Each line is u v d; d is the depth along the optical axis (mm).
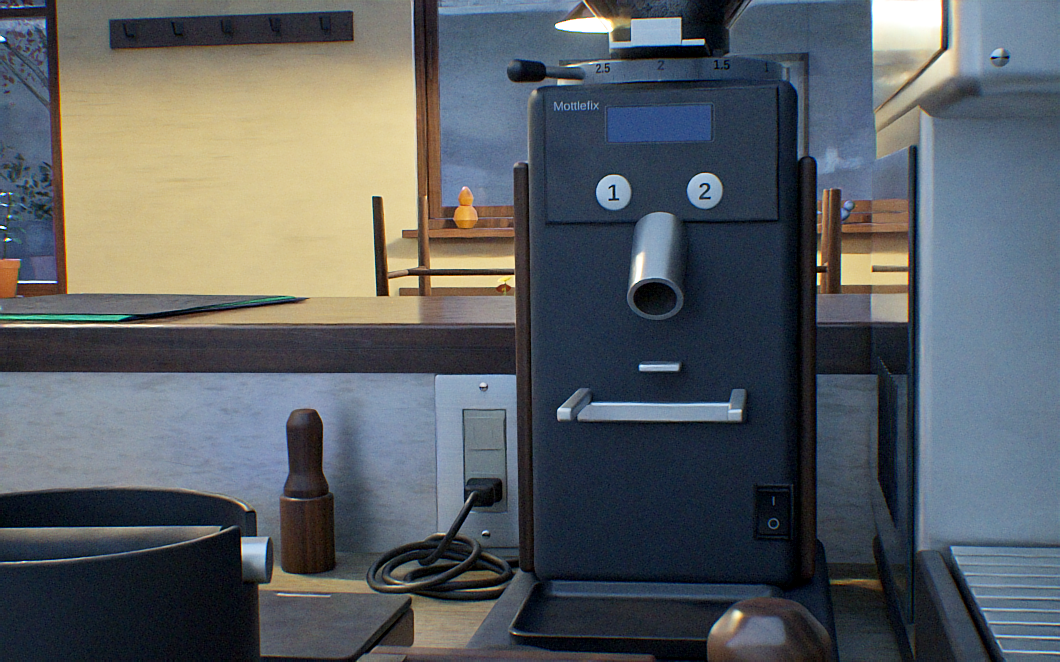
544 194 841
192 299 1305
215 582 538
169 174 4739
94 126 4766
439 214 4661
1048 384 668
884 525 845
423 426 1080
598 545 854
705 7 875
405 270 3498
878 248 892
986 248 668
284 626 795
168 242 4758
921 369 679
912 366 692
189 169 4728
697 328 835
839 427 1034
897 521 753
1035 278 666
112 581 509
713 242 830
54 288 4862
